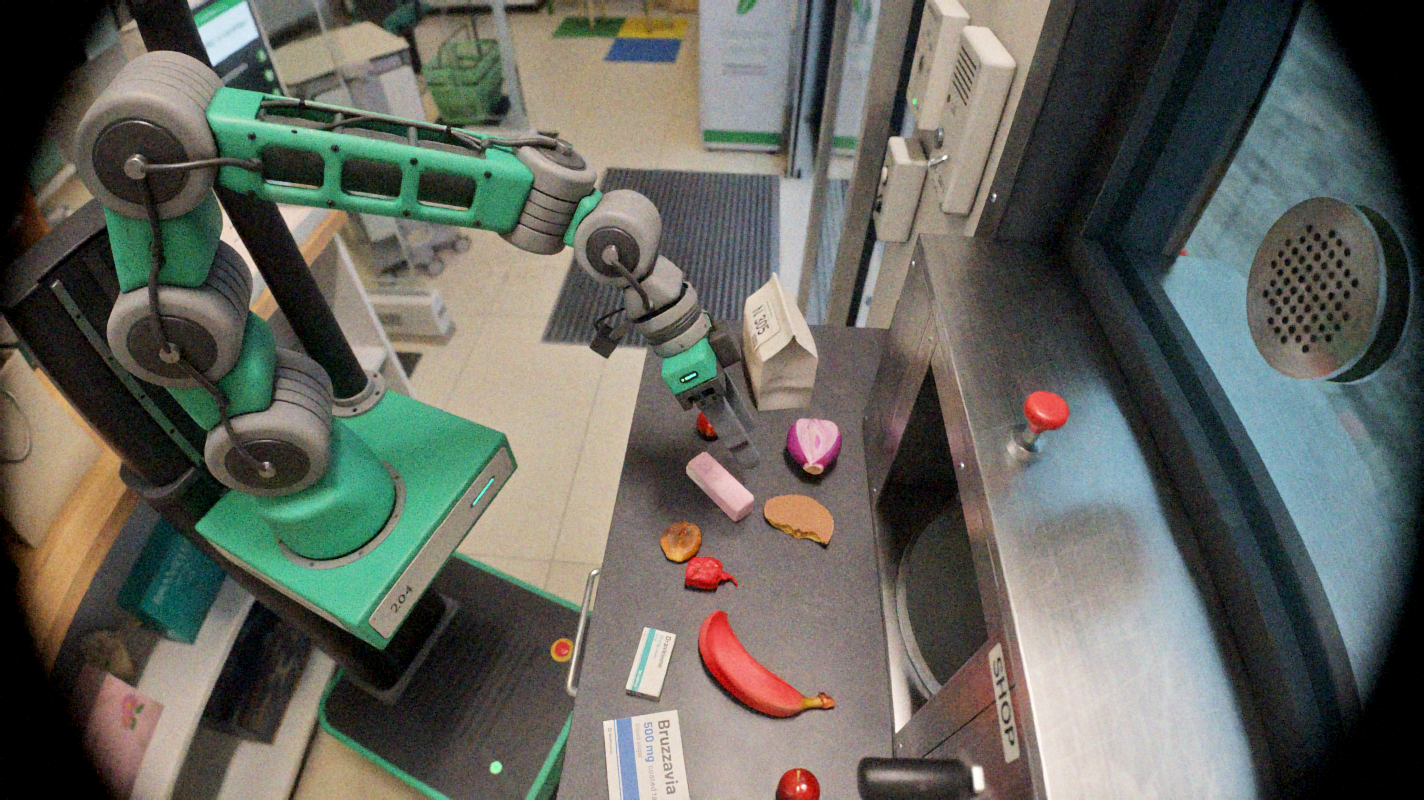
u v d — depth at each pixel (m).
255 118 0.406
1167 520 0.412
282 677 1.322
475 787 1.126
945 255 0.614
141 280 0.428
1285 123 4.026
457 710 1.221
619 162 3.218
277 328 1.543
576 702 0.626
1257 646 0.333
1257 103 0.493
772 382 0.857
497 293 2.498
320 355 0.769
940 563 0.700
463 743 1.179
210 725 1.235
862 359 0.962
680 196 2.991
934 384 0.652
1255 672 0.331
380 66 2.017
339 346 0.781
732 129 3.187
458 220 0.505
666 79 3.965
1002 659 0.376
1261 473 0.402
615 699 0.629
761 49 2.878
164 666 1.038
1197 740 0.315
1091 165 0.563
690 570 0.695
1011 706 0.356
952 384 0.510
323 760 1.356
